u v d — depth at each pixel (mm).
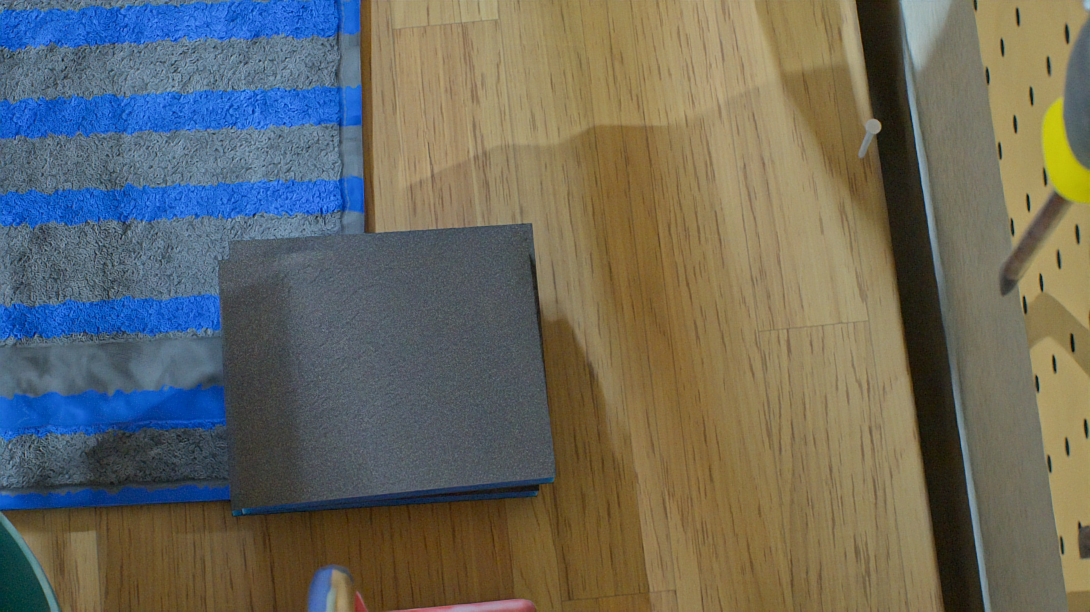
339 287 951
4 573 908
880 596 965
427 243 959
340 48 1019
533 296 957
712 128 1016
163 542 968
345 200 1002
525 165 1011
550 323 993
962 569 1026
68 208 1000
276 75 1016
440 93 1019
